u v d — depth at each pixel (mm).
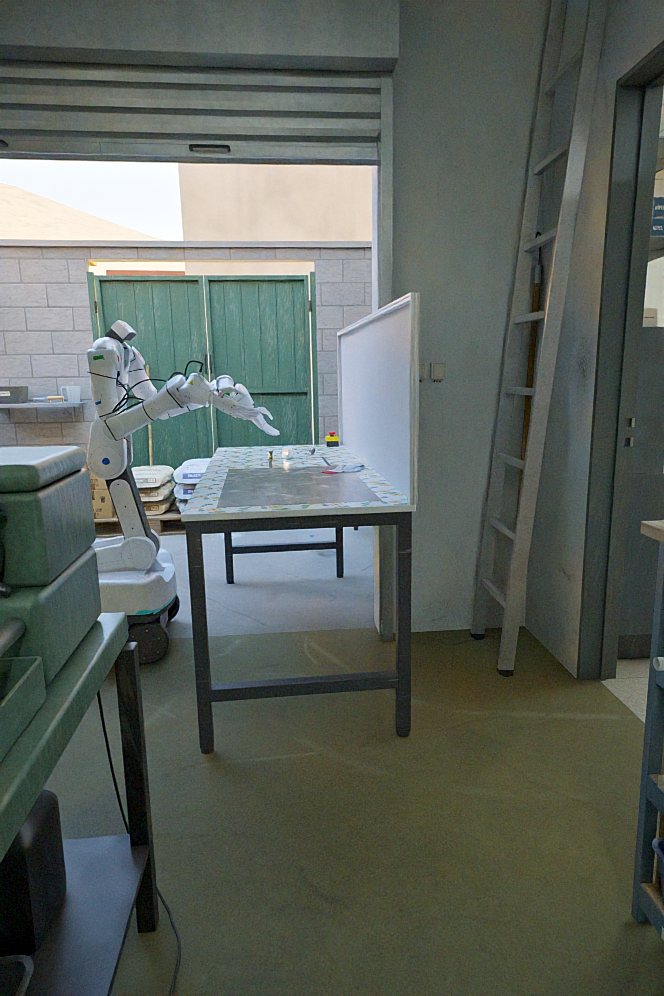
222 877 1561
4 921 1095
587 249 2312
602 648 2475
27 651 977
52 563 1020
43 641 984
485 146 2598
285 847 1653
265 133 2447
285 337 5894
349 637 2943
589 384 2327
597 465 2334
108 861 1330
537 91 2576
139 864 1320
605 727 2177
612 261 2193
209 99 2402
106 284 5663
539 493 2806
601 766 1966
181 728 2215
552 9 2403
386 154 2488
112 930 1168
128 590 2611
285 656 2758
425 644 2854
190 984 1296
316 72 2418
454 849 1637
